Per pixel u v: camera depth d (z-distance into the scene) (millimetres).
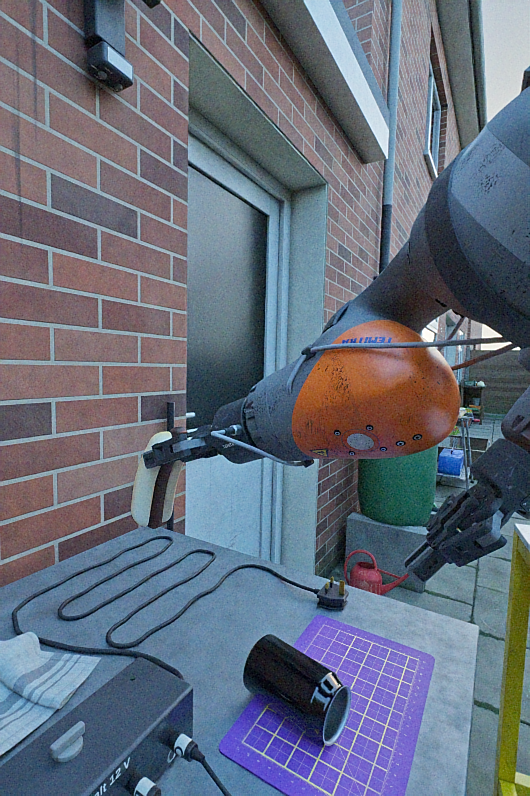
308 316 2032
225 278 1685
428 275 280
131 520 1007
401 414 322
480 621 1916
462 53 4606
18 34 711
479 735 1316
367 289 403
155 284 1026
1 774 327
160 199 1022
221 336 1687
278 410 389
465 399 10135
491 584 2251
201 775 390
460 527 411
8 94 703
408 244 304
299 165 1770
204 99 1345
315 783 383
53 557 832
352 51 1754
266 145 1616
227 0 1200
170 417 1070
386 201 2643
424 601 2071
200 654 554
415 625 628
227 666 533
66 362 829
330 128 1921
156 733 377
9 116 707
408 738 432
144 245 987
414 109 3436
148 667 446
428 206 265
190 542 901
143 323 1000
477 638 601
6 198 711
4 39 692
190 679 509
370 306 406
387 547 2220
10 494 749
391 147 2611
